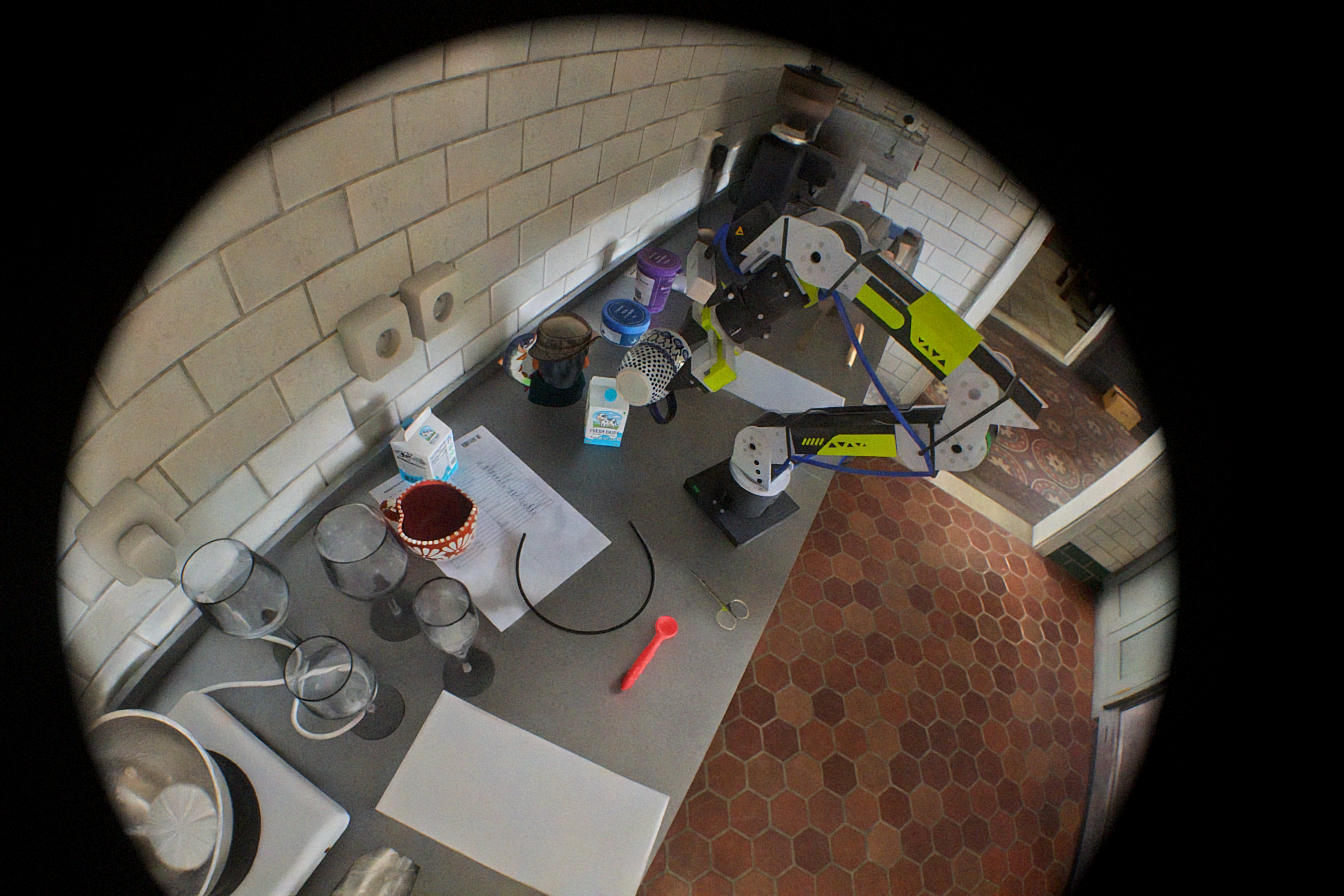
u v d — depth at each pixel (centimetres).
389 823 50.4
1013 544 216.5
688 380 60.8
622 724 59.9
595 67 60.2
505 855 50.8
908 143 102.4
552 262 83.7
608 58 60.8
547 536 70.7
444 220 56.9
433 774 53.4
